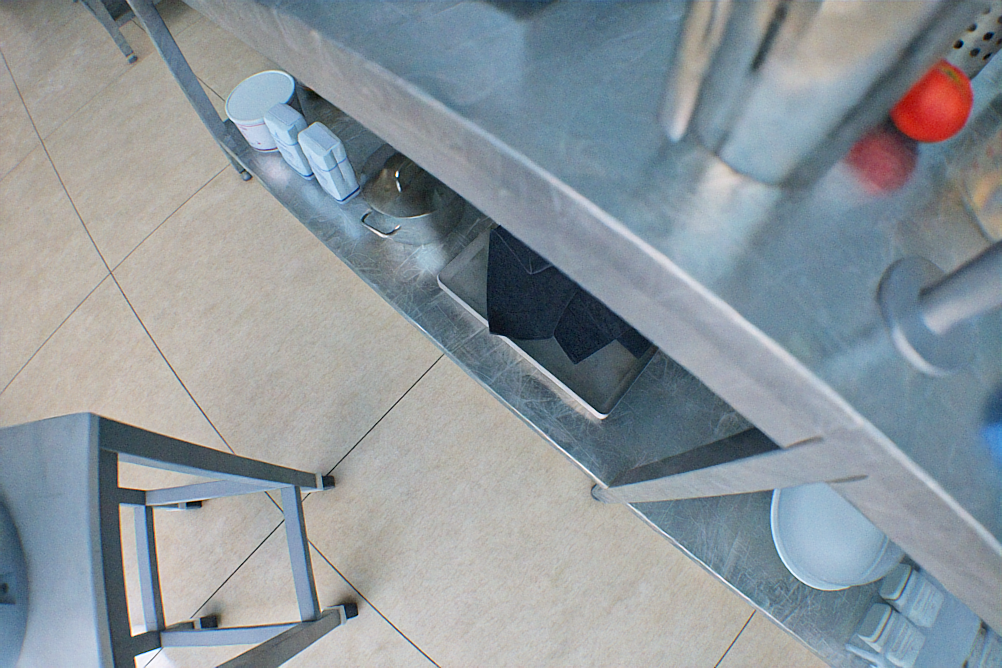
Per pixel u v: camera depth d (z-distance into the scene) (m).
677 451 0.822
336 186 0.947
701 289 0.225
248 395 1.042
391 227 0.922
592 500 0.975
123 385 1.036
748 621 0.867
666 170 0.250
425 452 1.008
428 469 0.994
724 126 0.234
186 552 0.893
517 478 0.991
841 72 0.165
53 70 1.558
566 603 0.890
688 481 0.462
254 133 0.999
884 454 0.199
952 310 0.191
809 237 0.237
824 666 0.814
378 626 0.861
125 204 1.253
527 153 0.252
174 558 0.885
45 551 0.287
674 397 0.861
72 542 0.293
